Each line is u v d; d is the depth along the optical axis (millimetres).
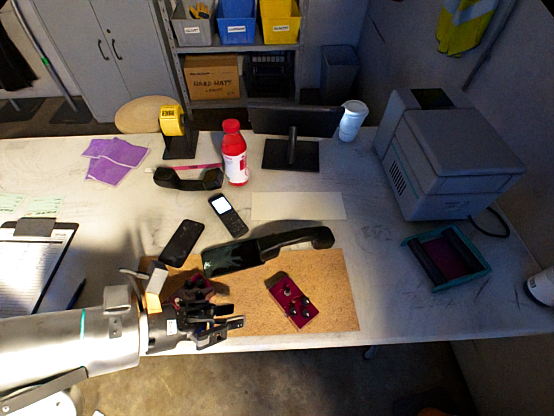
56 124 2234
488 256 703
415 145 687
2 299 629
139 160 902
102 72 1909
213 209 774
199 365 1214
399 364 1219
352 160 909
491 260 697
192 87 2094
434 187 636
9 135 2154
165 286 649
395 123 782
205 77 2038
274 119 787
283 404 1131
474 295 643
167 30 1708
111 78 1947
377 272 677
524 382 901
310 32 2165
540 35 794
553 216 795
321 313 614
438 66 1276
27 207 791
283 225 757
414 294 644
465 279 631
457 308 625
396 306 628
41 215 774
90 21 1655
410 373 1198
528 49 841
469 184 633
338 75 2100
